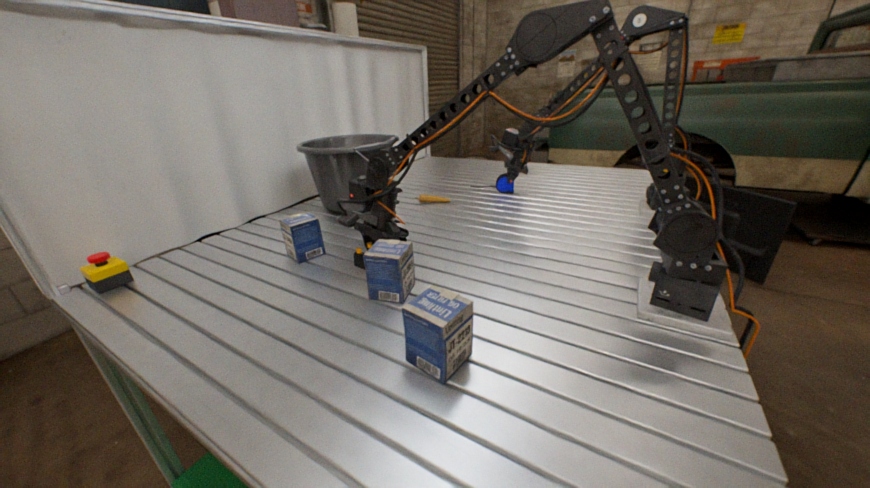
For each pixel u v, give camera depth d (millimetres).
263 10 1154
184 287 771
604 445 391
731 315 1945
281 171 1244
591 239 896
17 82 680
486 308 642
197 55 944
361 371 513
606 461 374
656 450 383
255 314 661
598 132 3013
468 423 425
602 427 411
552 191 1304
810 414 1366
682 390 454
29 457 1363
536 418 426
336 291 723
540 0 6161
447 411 442
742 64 3122
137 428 917
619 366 497
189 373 526
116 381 856
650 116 505
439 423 440
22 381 1747
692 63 5435
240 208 1126
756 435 400
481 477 365
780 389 1479
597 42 498
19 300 1918
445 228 1016
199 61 951
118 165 843
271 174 1208
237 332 613
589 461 375
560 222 1014
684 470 362
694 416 418
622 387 469
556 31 493
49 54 712
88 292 795
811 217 3161
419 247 903
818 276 2264
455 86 5943
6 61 664
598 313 611
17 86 681
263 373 519
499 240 919
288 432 429
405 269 662
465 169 1724
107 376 838
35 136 713
